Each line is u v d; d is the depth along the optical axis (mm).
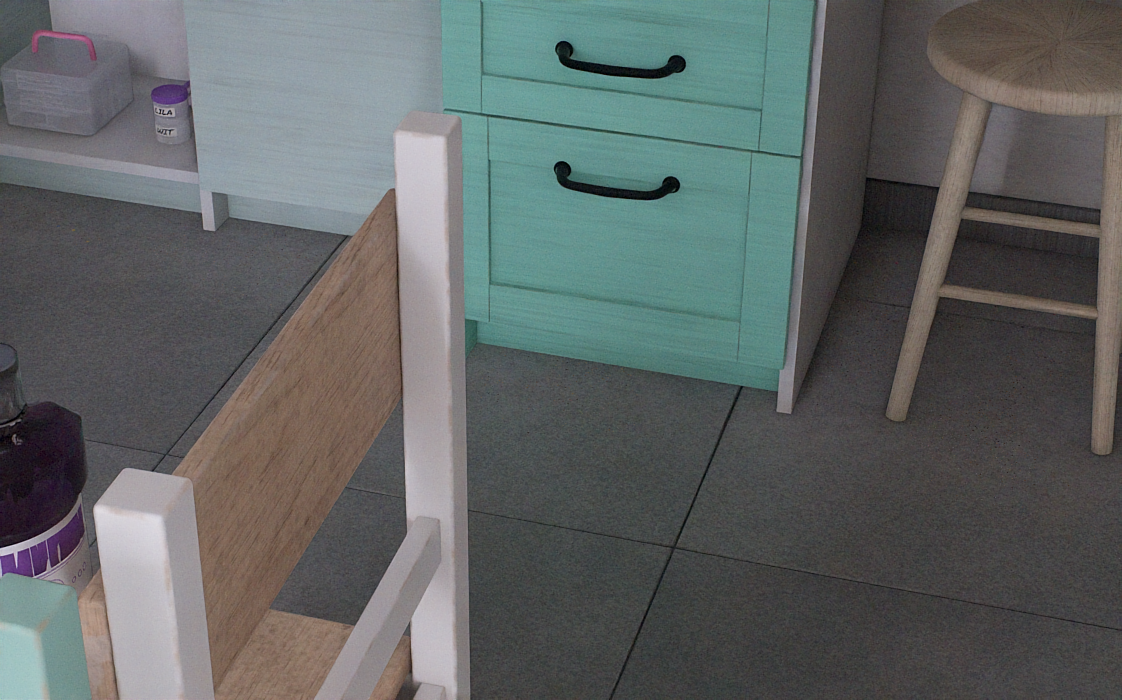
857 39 2472
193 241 2799
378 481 2316
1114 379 2335
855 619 2115
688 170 2295
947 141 2774
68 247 2780
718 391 2487
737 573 2179
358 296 1133
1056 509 2285
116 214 2864
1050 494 2310
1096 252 2783
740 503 2288
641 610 2123
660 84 2258
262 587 1053
